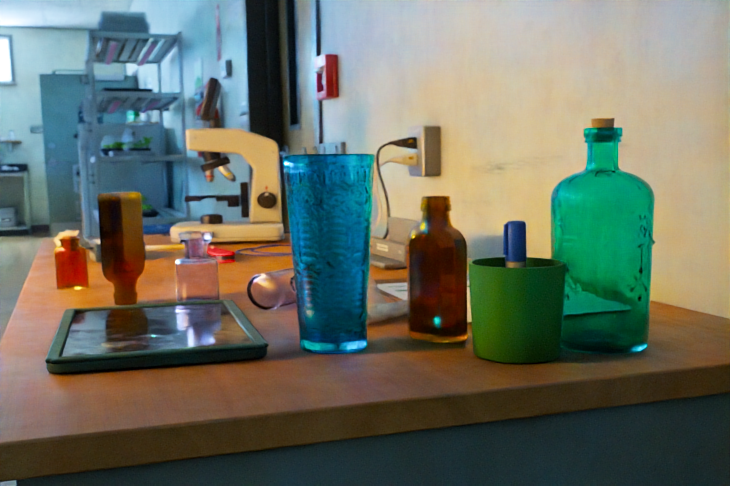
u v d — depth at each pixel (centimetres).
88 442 51.8
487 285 67.6
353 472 59.3
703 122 94.0
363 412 57.4
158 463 54.8
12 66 1000.4
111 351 69.2
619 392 63.9
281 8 318.9
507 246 71.2
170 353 68.3
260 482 57.2
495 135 140.3
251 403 57.7
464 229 153.7
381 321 86.6
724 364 66.9
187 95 501.2
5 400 59.3
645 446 67.1
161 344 71.6
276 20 323.8
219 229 170.3
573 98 117.9
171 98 500.3
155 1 641.5
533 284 66.4
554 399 62.1
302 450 57.9
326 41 227.8
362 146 204.8
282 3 317.0
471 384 61.8
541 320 67.1
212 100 168.1
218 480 56.3
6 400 59.3
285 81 320.0
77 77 824.2
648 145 103.2
